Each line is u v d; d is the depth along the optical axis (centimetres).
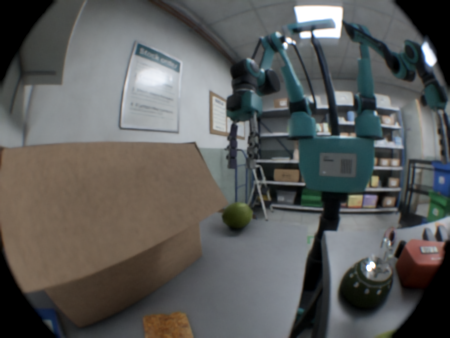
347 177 48.2
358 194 185.0
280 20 102.9
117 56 63.0
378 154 179.7
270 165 306.5
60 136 42.5
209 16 104.5
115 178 9.2
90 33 36.8
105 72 59.5
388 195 151.1
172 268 16.3
